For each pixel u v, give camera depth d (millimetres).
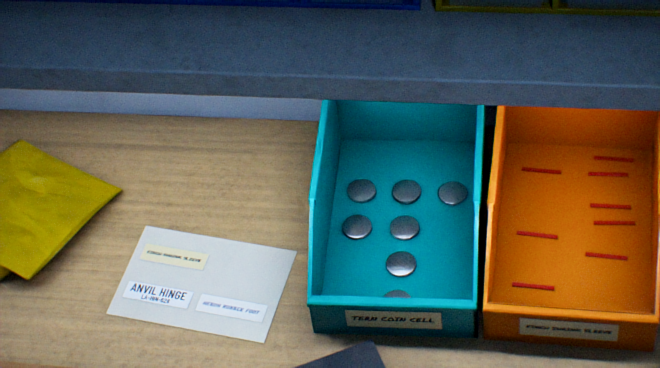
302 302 913
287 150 999
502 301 894
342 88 698
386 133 986
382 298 861
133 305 923
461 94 690
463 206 947
